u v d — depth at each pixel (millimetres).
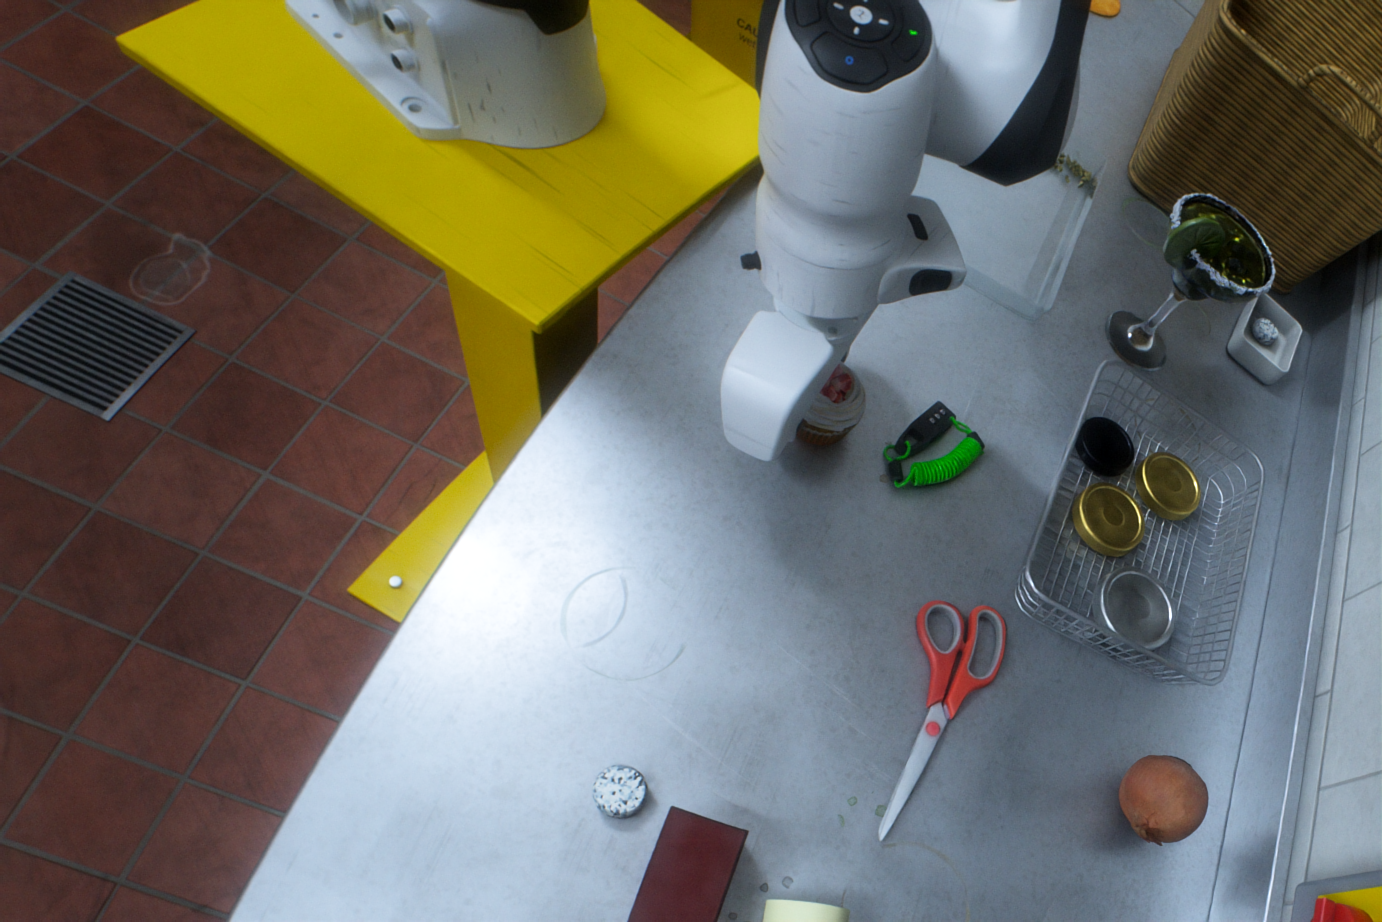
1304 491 897
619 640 506
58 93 900
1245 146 845
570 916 453
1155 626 748
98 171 924
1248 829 730
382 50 446
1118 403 794
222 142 1031
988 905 614
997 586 687
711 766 524
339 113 435
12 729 781
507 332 689
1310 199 891
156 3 994
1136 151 937
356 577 1059
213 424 976
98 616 858
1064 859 661
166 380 947
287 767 962
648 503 536
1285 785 711
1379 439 844
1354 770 672
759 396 475
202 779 898
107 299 912
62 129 900
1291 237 949
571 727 478
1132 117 970
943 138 429
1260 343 982
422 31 420
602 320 1362
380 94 447
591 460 518
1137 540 761
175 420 948
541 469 498
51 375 860
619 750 492
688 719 522
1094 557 746
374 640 1060
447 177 471
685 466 557
